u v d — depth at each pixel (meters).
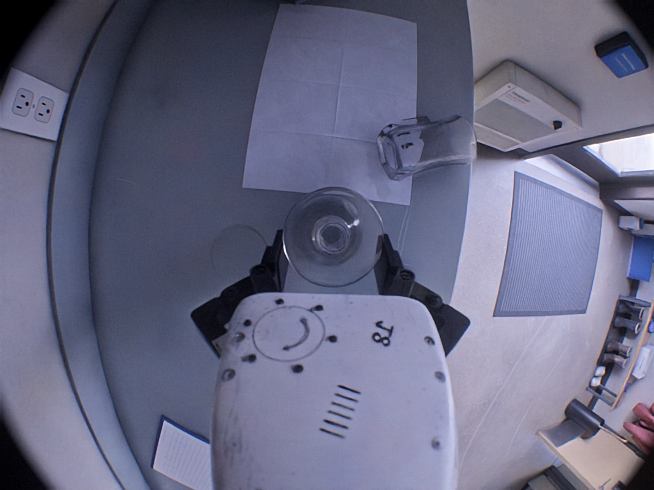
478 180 1.239
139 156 0.275
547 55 0.427
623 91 0.348
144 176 0.280
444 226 0.321
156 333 0.307
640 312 1.263
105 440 0.260
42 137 0.155
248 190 0.296
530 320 1.387
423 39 0.286
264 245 0.305
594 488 0.656
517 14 0.341
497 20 0.392
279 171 0.295
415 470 0.058
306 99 0.287
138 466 0.334
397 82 0.292
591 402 1.663
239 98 0.280
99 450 0.242
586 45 0.301
